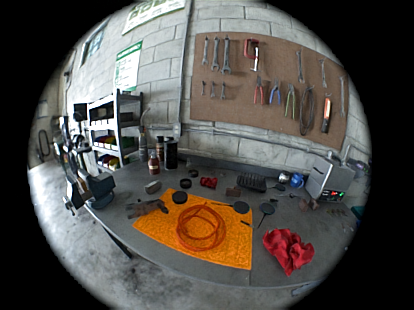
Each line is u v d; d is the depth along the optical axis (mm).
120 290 403
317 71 369
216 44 519
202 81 634
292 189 616
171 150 738
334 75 301
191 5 391
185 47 622
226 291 549
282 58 446
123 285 460
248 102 659
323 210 384
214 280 198
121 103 965
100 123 799
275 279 168
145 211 392
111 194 446
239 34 460
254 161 813
